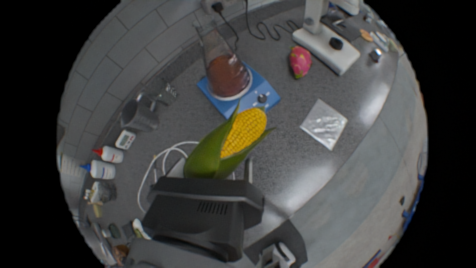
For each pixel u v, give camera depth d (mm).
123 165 504
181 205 115
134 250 58
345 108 417
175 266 54
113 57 286
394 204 946
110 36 215
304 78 458
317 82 448
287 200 394
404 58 1182
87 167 360
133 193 472
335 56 406
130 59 346
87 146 402
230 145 175
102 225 473
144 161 488
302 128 428
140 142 508
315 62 465
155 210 107
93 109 343
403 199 907
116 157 472
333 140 405
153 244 63
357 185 1121
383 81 405
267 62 491
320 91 441
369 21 463
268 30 519
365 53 442
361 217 1038
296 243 970
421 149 907
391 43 355
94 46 183
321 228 1103
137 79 429
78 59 138
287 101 451
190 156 197
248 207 123
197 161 183
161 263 53
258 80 416
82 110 294
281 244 892
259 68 490
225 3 355
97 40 176
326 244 1052
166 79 510
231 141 174
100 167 421
